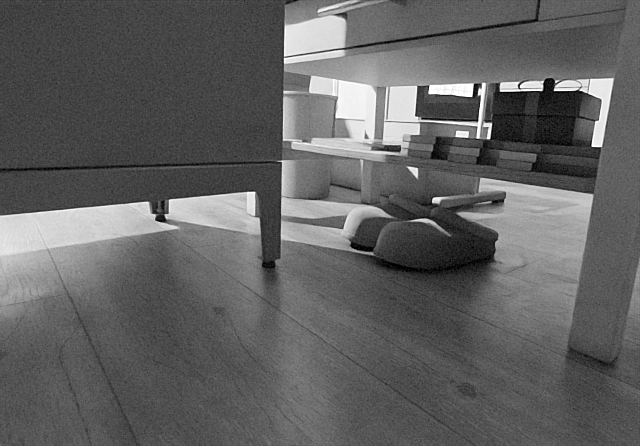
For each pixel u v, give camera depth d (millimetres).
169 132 465
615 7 389
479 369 392
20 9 348
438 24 537
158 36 438
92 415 300
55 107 379
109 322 434
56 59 373
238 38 513
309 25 742
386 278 615
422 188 1227
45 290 499
